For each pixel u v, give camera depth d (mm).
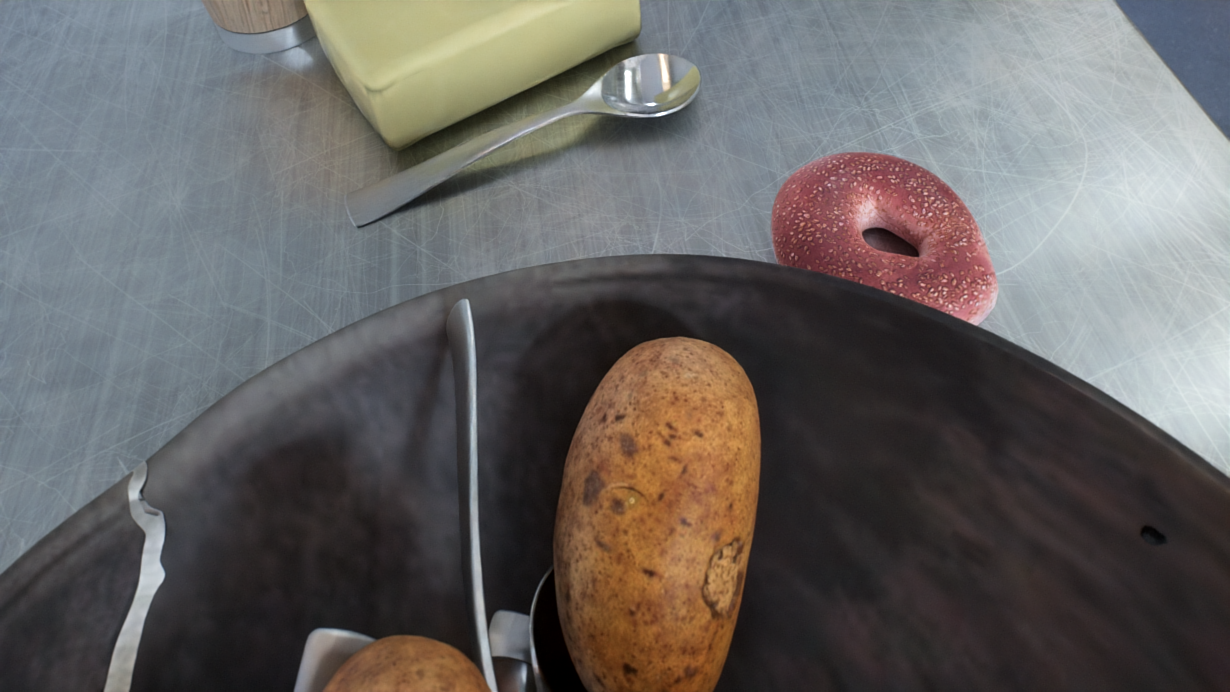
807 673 338
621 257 368
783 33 573
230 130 565
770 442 362
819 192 456
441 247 493
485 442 371
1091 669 311
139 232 520
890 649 336
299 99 577
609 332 372
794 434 360
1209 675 294
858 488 351
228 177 540
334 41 530
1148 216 464
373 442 365
